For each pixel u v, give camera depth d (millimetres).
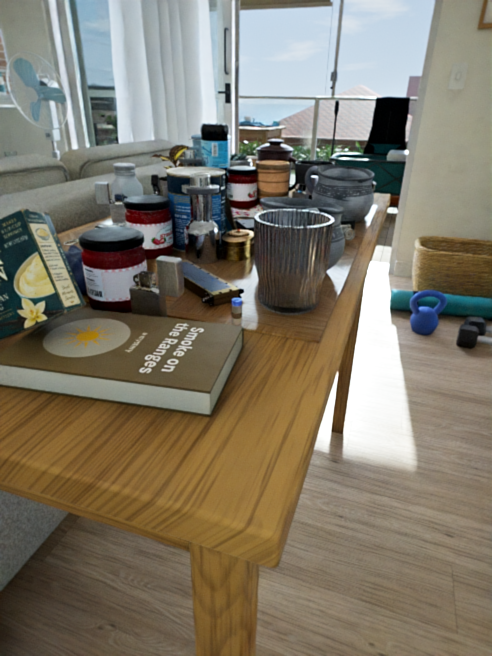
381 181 4271
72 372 333
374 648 892
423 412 1573
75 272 516
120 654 874
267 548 242
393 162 4142
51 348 365
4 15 2969
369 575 1026
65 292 367
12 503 811
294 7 4509
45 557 1053
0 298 367
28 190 897
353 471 1313
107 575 1015
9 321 371
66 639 897
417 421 1527
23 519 845
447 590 1000
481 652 892
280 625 925
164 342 378
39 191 887
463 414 1568
